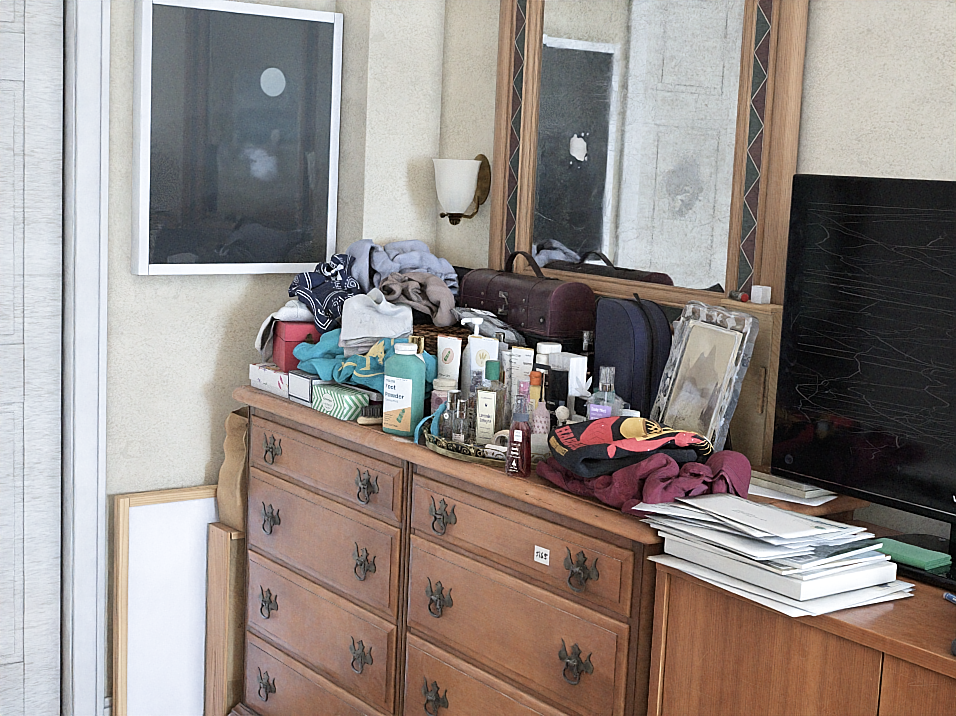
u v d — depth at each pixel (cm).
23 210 309.8
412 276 309.0
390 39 335.2
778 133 256.3
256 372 316.9
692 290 277.2
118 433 325.2
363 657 283.4
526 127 315.0
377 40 333.1
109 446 324.4
